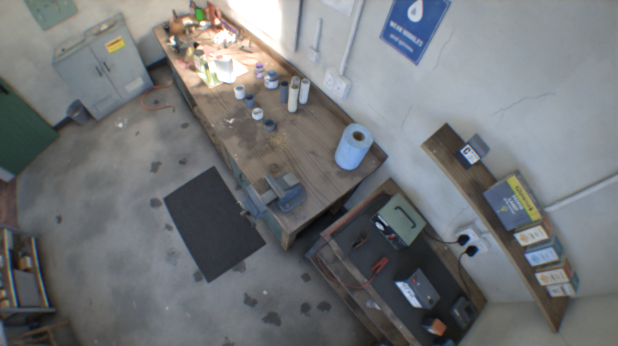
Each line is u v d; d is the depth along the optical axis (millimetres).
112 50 1684
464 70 592
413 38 671
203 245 1777
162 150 2096
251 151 1165
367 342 1585
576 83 315
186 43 1335
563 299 506
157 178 1967
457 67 607
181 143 2153
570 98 347
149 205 1849
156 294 1544
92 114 2019
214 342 1463
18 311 844
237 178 1829
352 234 1081
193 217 1862
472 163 640
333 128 1284
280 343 1528
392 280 1004
